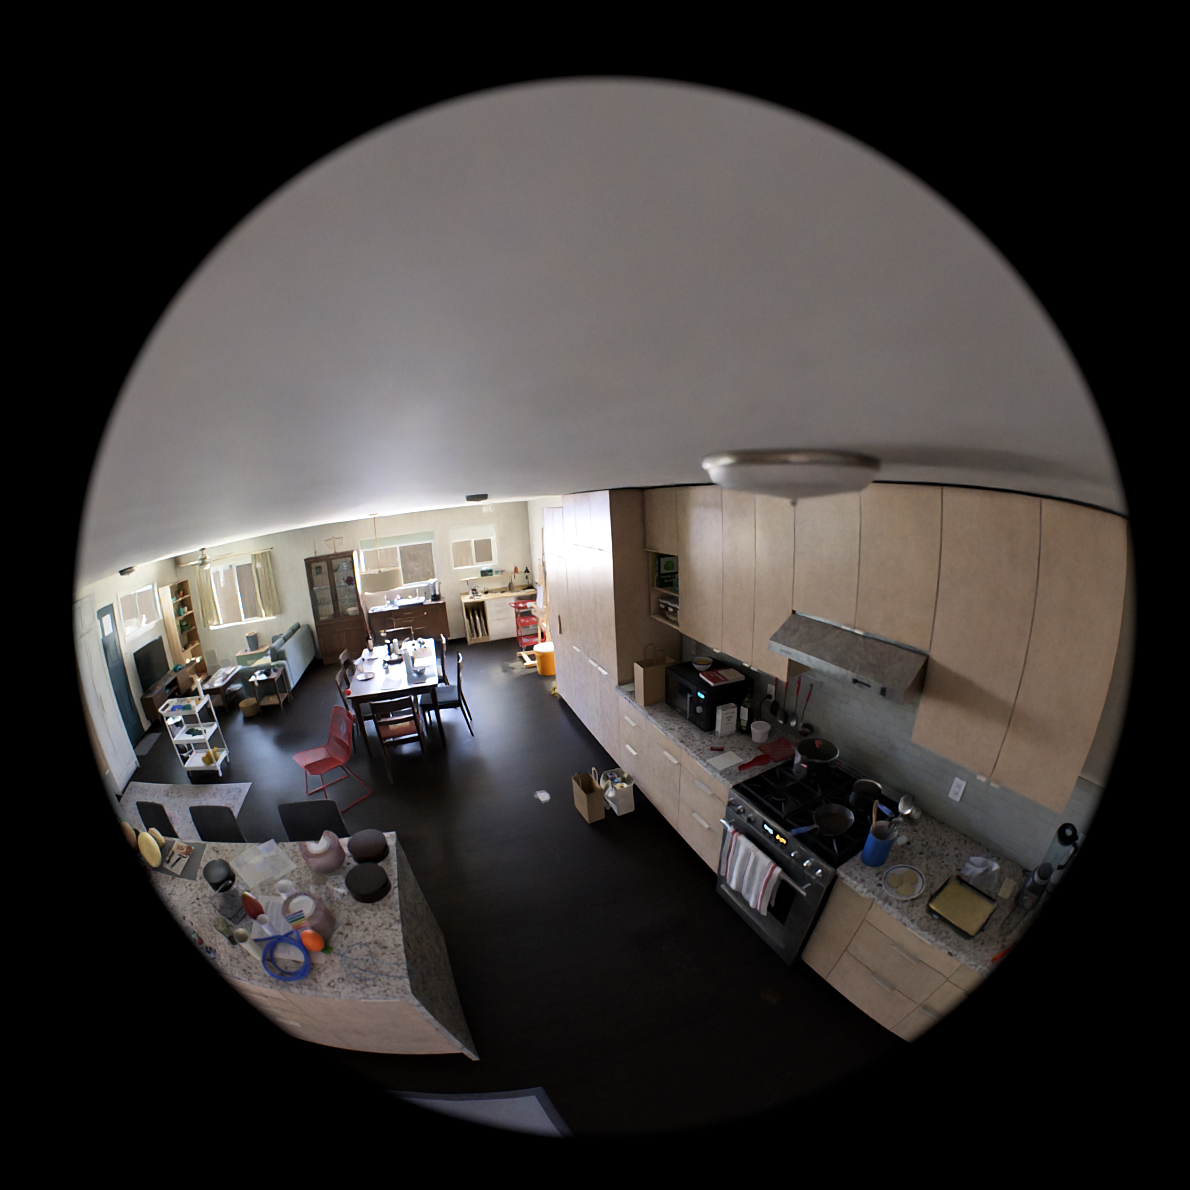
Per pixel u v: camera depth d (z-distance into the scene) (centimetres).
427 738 440.7
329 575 645.7
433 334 15.4
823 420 38.0
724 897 221.0
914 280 8.8
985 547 105.2
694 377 25.7
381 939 114.6
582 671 426.7
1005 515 95.4
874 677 143.4
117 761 214.9
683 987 165.5
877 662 147.4
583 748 420.6
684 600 291.4
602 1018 148.7
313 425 25.8
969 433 31.5
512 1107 82.7
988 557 104.6
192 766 294.6
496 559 802.4
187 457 21.0
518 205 7.4
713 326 16.7
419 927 150.9
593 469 109.9
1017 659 96.2
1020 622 94.6
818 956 149.6
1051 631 82.4
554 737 443.5
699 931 204.0
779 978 159.3
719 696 262.2
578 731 454.2
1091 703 63.4
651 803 331.5
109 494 16.6
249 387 14.5
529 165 5.7
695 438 55.8
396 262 9.0
